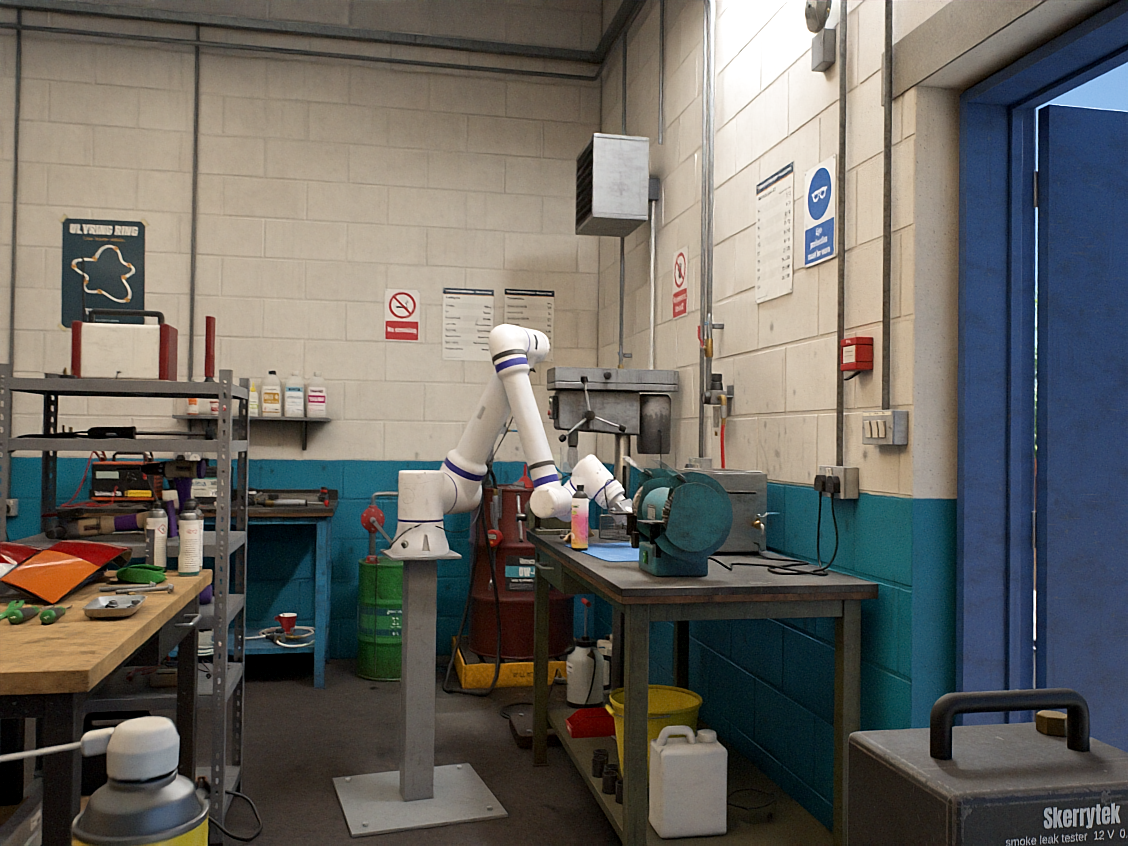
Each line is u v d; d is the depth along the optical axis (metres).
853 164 2.625
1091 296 2.309
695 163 3.939
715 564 2.728
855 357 2.494
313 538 5.274
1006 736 0.766
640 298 4.722
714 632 3.627
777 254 3.102
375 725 4.082
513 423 5.506
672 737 2.831
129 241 5.103
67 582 2.267
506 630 4.834
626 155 4.237
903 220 2.368
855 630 2.417
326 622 5.182
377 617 4.823
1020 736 0.766
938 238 2.335
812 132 2.875
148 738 0.482
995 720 2.291
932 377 2.326
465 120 5.474
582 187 4.463
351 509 5.315
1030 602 2.314
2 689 1.590
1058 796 0.650
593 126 5.623
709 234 3.576
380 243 5.368
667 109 4.331
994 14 2.022
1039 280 2.316
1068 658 2.281
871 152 2.529
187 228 5.165
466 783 3.377
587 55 5.559
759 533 2.959
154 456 5.116
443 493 3.266
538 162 5.555
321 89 5.316
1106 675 2.301
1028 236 2.328
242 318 5.215
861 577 2.548
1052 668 2.272
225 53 5.221
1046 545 2.276
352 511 5.316
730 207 3.536
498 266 5.499
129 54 5.120
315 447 5.282
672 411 4.183
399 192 5.393
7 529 4.968
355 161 5.347
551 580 3.306
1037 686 2.299
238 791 3.273
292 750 3.743
